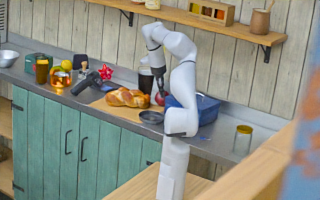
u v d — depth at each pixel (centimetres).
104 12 278.1
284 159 42.2
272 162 41.5
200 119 231.3
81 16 287.3
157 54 234.3
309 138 21.5
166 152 172.4
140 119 232.8
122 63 279.5
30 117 268.5
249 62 238.0
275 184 40.2
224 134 229.0
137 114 239.6
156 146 226.0
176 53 200.4
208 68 250.9
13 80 268.4
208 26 222.4
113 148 240.4
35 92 260.7
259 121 241.8
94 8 280.8
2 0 312.8
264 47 232.0
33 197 284.7
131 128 230.9
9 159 339.4
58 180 268.6
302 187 22.2
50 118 259.9
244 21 234.3
